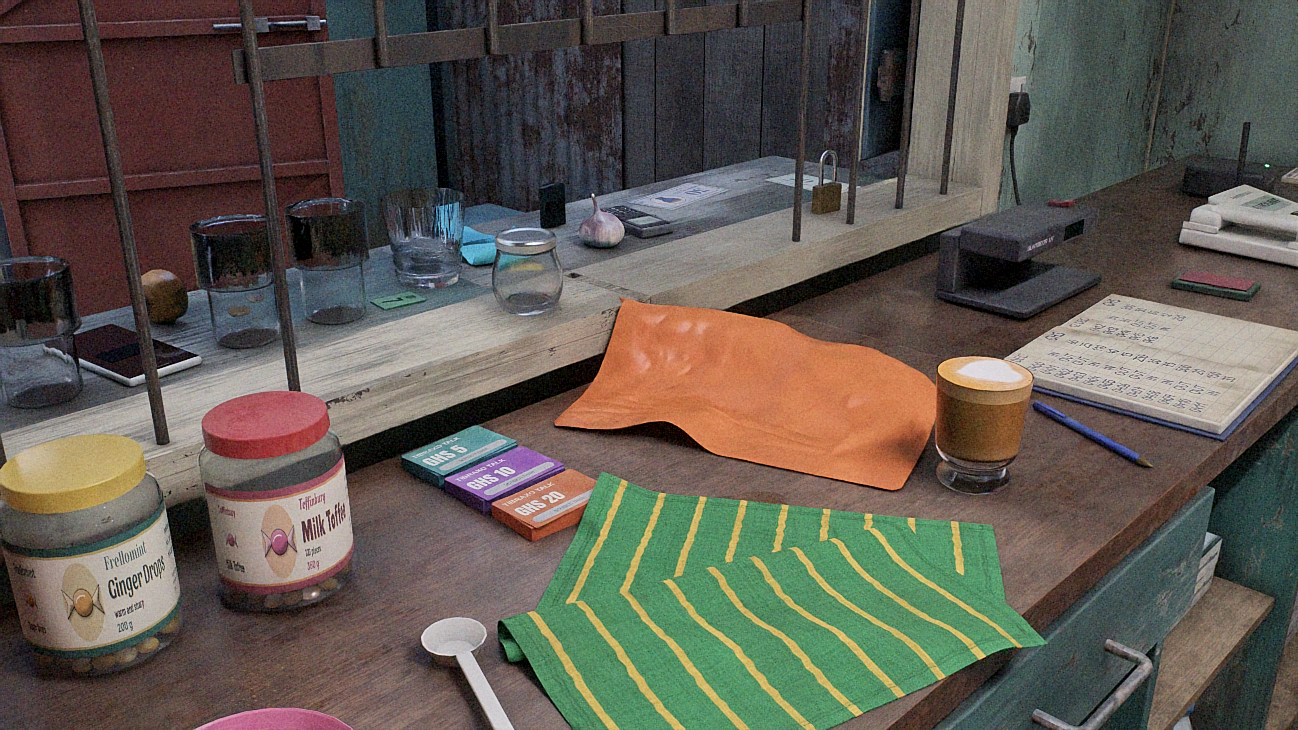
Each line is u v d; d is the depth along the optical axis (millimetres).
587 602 768
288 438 749
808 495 937
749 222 1474
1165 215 1772
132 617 716
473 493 916
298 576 776
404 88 3963
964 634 742
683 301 1240
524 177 3867
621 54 3400
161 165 3233
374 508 921
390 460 1001
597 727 672
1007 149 1852
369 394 976
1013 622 767
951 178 1682
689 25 1172
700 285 1253
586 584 814
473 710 689
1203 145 2190
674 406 1066
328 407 950
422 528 891
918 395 1074
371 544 869
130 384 1025
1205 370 1146
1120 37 2044
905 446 1011
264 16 3189
